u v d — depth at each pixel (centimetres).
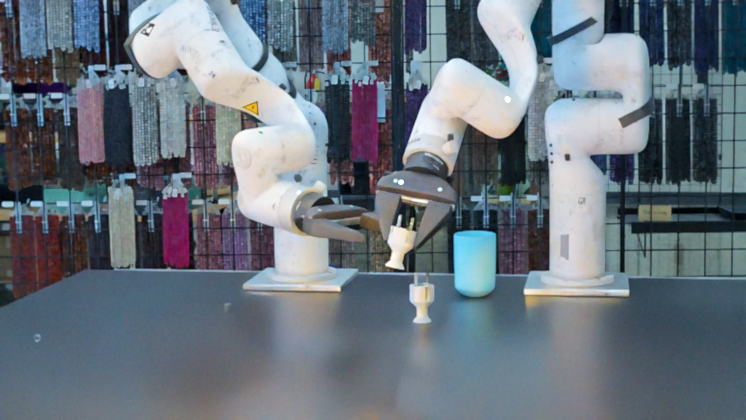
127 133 373.2
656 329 198.3
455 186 557.9
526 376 172.1
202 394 165.8
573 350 185.9
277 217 203.8
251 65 231.0
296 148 207.9
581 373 173.1
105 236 381.9
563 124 225.5
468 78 196.5
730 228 375.4
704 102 371.0
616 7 370.7
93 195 650.0
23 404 162.3
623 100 226.4
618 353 183.7
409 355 184.6
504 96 198.4
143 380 173.1
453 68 196.4
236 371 177.1
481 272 223.3
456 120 202.2
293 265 236.6
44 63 376.6
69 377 175.2
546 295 225.8
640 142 225.3
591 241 227.7
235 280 244.7
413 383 169.5
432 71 1056.8
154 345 193.0
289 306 219.9
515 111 198.5
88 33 369.7
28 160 379.7
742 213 380.2
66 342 195.8
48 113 378.7
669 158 375.6
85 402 162.8
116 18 372.0
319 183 206.1
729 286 231.1
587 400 160.2
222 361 182.8
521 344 190.1
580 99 227.8
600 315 208.9
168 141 372.1
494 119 198.2
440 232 908.1
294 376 174.0
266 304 221.9
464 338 194.5
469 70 197.1
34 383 172.3
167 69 216.5
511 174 376.7
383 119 374.3
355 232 191.3
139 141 373.2
